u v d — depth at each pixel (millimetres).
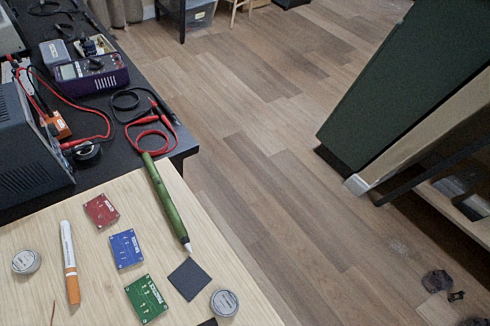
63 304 294
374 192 1364
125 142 474
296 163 1468
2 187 354
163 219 348
